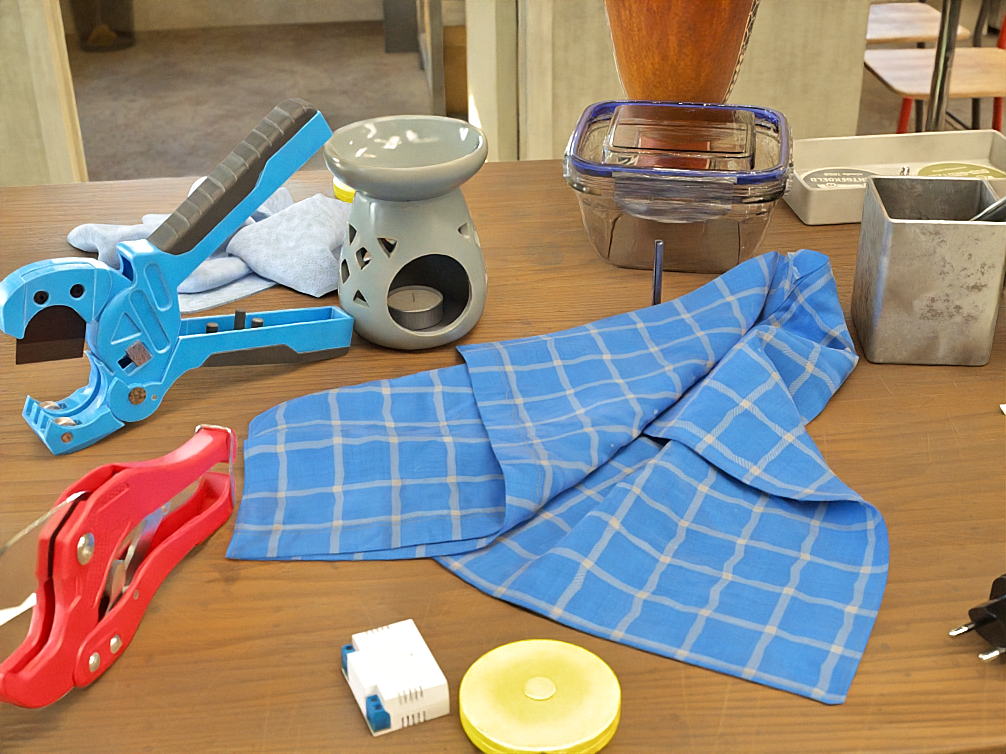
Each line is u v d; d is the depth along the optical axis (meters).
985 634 0.575
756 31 2.476
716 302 0.832
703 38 0.960
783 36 2.486
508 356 0.796
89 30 4.880
